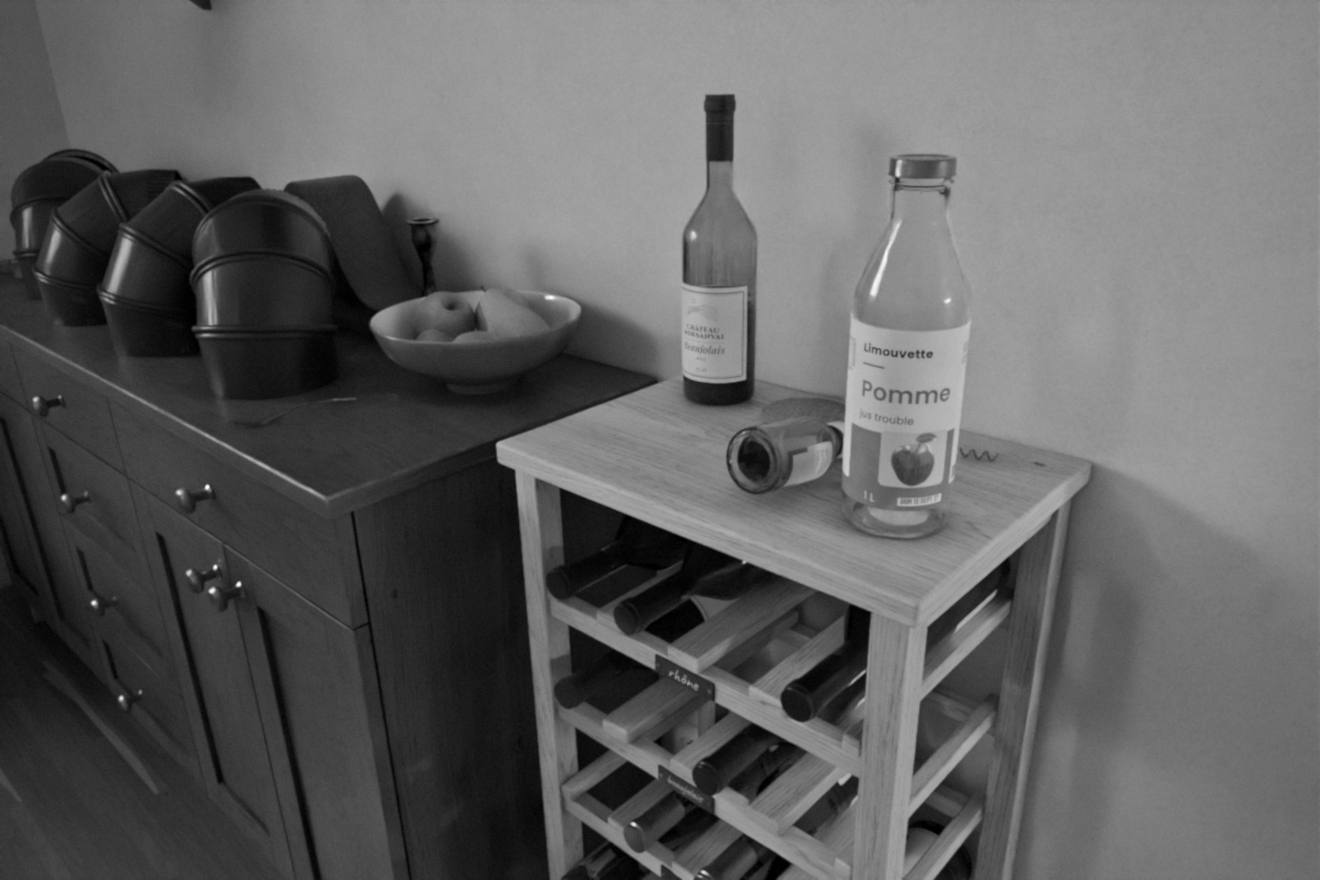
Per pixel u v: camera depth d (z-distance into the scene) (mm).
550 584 897
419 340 1110
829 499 777
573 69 1141
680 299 1133
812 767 876
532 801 1213
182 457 1136
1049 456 848
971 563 681
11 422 1687
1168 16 715
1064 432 863
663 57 1045
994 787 976
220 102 1767
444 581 1017
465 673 1072
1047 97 789
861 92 900
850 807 999
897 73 870
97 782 1761
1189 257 753
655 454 872
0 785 1759
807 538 715
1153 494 826
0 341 1569
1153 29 724
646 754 922
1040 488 787
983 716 938
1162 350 786
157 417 1118
